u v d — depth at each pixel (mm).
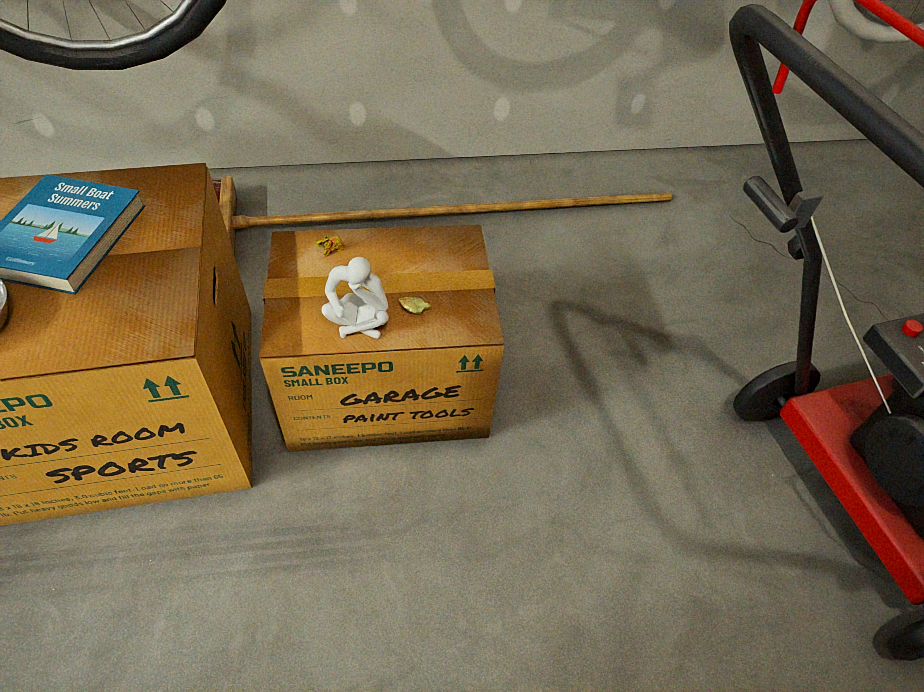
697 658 1113
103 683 1046
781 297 1662
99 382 947
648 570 1204
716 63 1844
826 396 1286
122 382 956
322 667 1076
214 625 1109
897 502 1129
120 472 1137
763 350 1549
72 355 930
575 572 1195
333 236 1219
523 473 1316
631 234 1786
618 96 1882
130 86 1659
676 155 2027
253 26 1588
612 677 1088
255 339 1496
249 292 1586
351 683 1064
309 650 1091
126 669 1061
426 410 1256
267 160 1882
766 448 1380
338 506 1253
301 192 1829
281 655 1085
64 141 1749
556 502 1280
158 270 1041
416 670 1080
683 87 1890
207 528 1214
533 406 1418
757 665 1111
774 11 1748
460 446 1348
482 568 1192
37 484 1116
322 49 1655
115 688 1043
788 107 1996
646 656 1111
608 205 1859
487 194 1863
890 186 1980
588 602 1163
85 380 938
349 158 1916
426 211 1751
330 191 1838
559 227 1789
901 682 1105
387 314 1081
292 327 1117
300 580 1163
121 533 1200
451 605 1148
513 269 1679
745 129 2038
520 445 1356
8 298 990
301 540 1208
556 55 1758
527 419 1397
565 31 1709
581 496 1291
